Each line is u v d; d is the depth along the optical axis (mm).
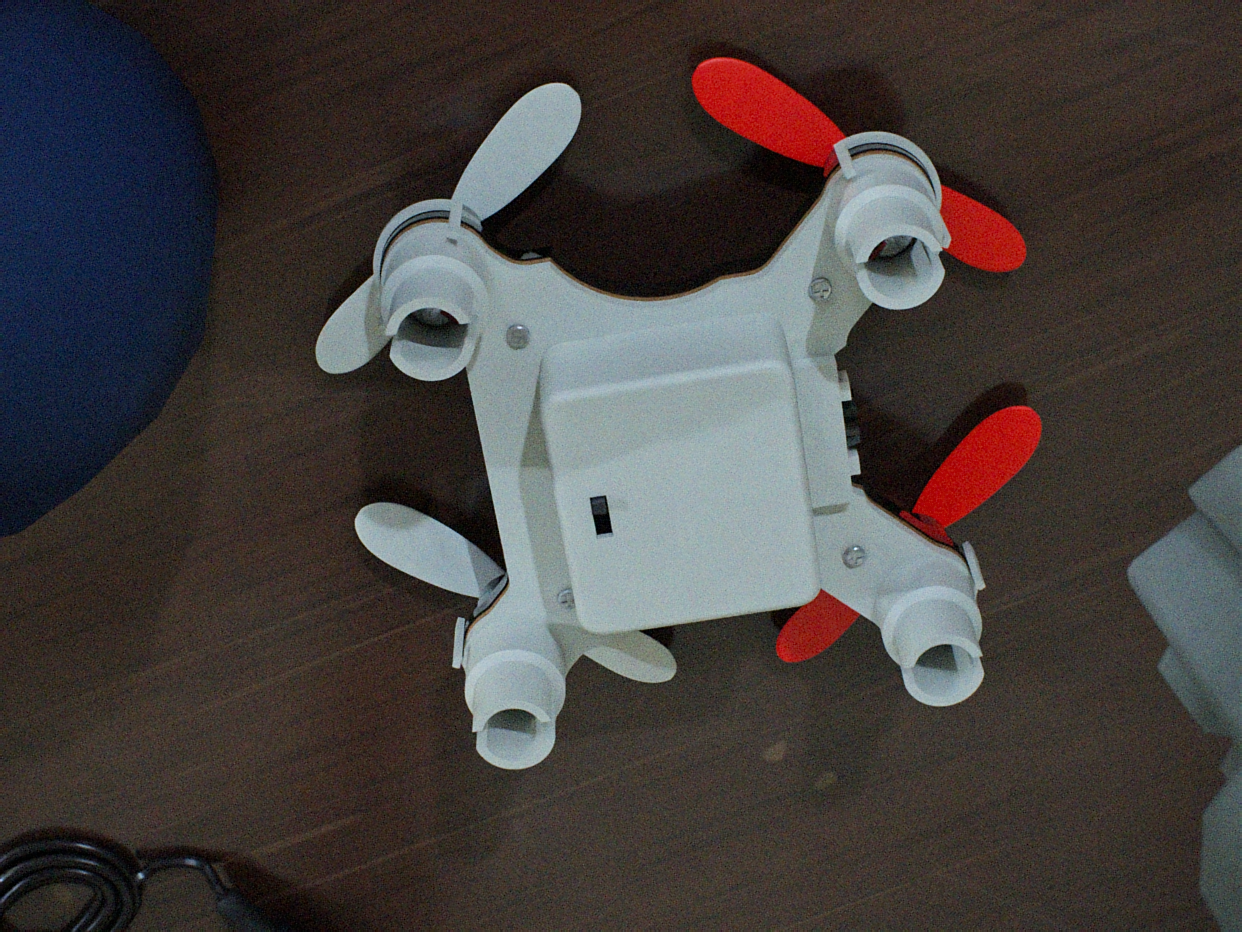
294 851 260
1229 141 225
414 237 210
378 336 229
